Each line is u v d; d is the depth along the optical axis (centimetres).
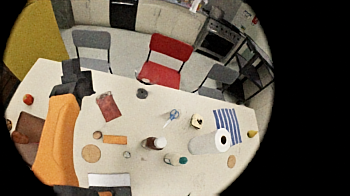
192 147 46.8
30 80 60.2
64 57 143.6
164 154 48.6
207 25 167.3
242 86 165.3
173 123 58.8
